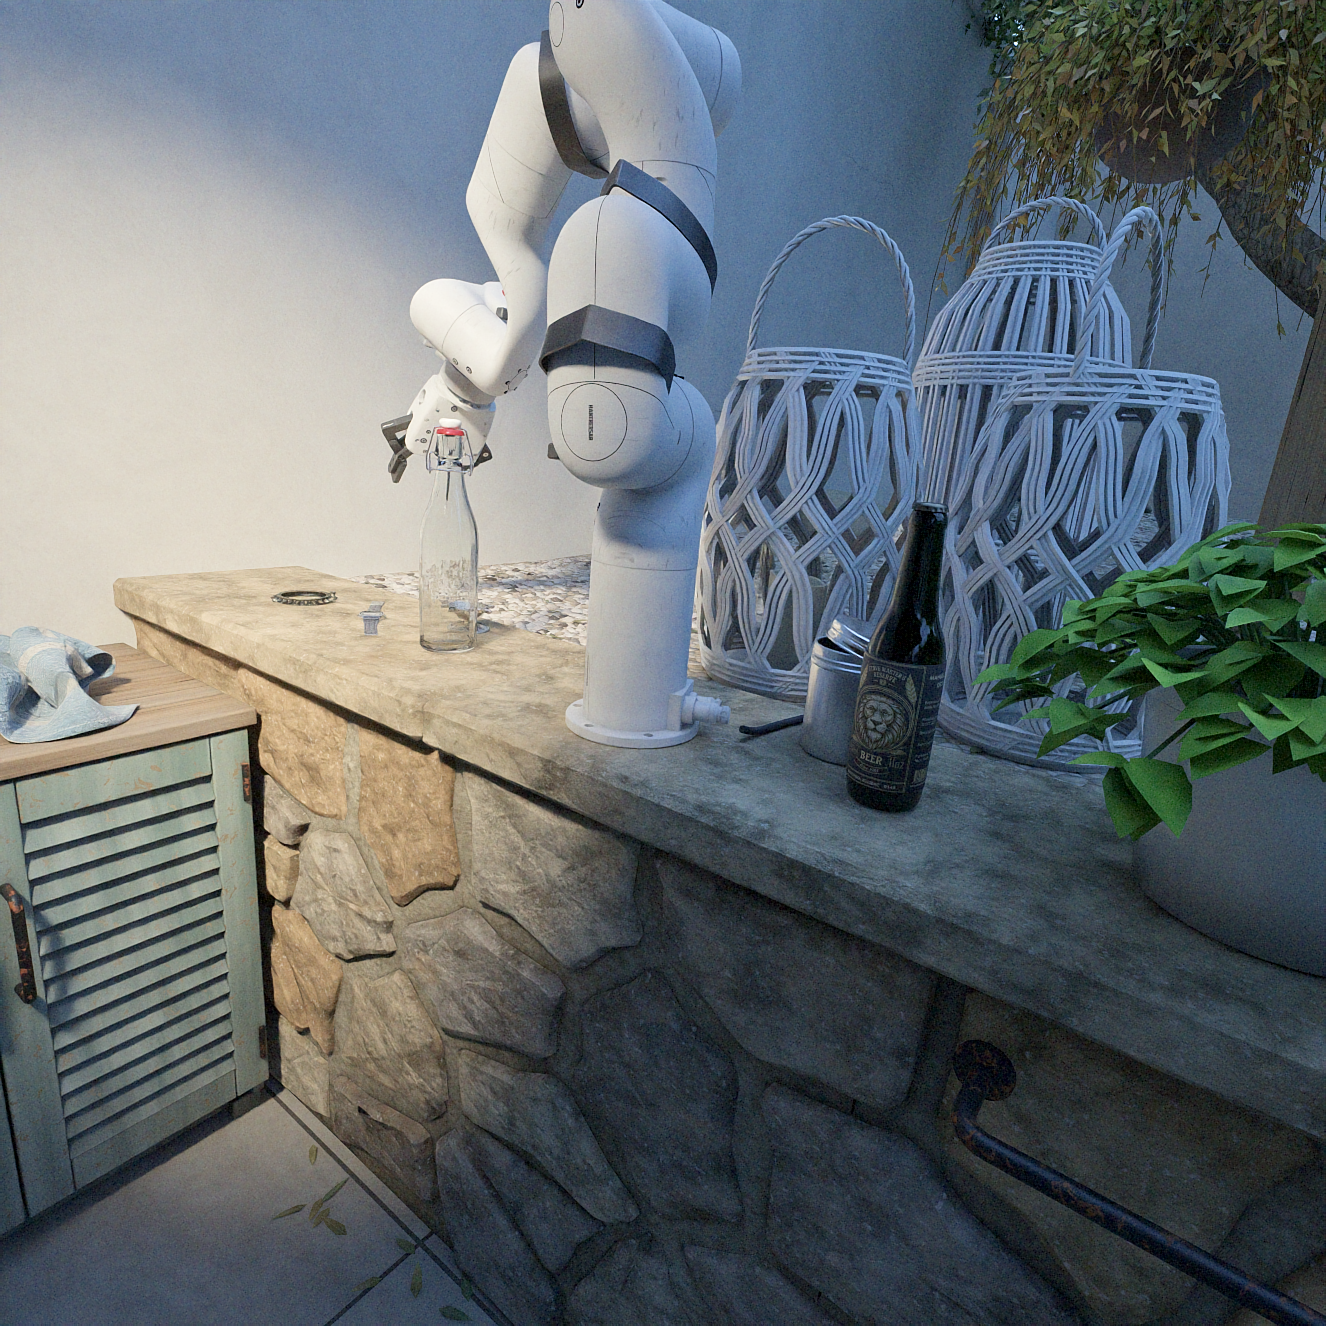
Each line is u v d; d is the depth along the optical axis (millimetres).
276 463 1333
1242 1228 442
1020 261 1016
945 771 696
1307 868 422
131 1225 968
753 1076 636
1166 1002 417
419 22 1360
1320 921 427
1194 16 1063
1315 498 1237
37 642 893
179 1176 1034
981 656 1083
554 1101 777
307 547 1410
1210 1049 406
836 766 686
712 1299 698
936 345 1079
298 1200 1017
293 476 1361
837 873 521
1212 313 4374
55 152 1018
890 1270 568
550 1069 793
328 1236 975
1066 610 518
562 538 1929
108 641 1191
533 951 777
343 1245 966
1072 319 1149
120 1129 968
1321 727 357
